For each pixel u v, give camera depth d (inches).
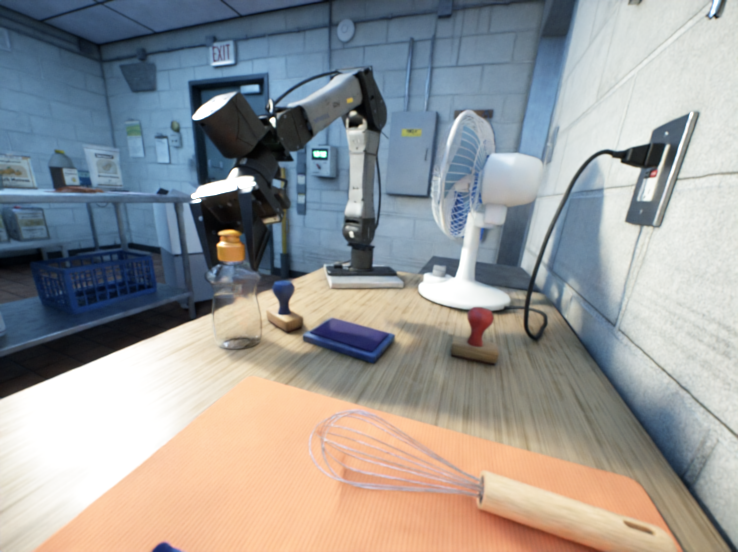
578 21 36.70
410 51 89.71
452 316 22.10
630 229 16.43
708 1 12.64
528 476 9.12
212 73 119.00
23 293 94.00
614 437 11.12
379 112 24.37
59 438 9.35
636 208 15.58
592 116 25.91
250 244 14.43
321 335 16.49
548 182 39.19
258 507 7.68
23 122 118.09
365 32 95.01
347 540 7.07
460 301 23.38
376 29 93.64
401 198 105.35
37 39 117.31
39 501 7.45
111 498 7.57
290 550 6.78
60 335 54.62
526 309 17.31
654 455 10.36
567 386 14.23
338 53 99.72
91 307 64.54
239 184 14.61
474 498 8.32
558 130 38.32
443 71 90.24
